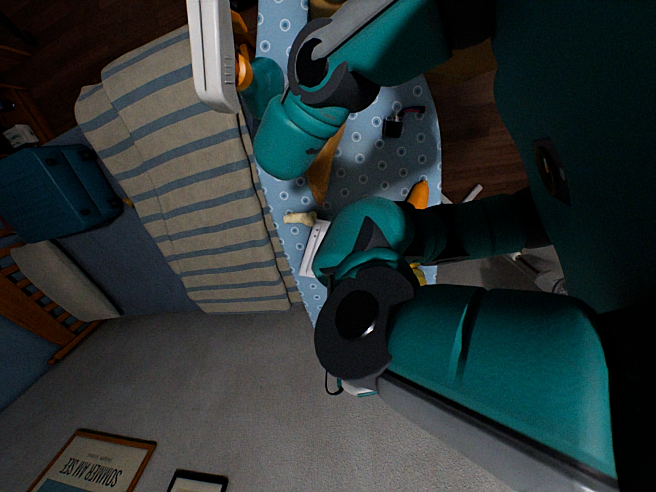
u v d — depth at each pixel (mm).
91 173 732
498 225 65
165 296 1190
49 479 541
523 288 907
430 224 73
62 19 777
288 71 55
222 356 967
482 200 73
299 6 249
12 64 838
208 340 1078
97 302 1113
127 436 661
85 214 689
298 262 483
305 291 527
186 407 749
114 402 798
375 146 354
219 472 541
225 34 123
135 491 509
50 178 592
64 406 803
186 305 1217
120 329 1294
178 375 896
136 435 663
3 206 650
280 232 445
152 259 1045
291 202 411
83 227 699
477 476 429
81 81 925
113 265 1078
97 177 756
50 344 1082
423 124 331
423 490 434
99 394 844
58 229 705
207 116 609
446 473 451
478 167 1172
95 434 664
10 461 604
